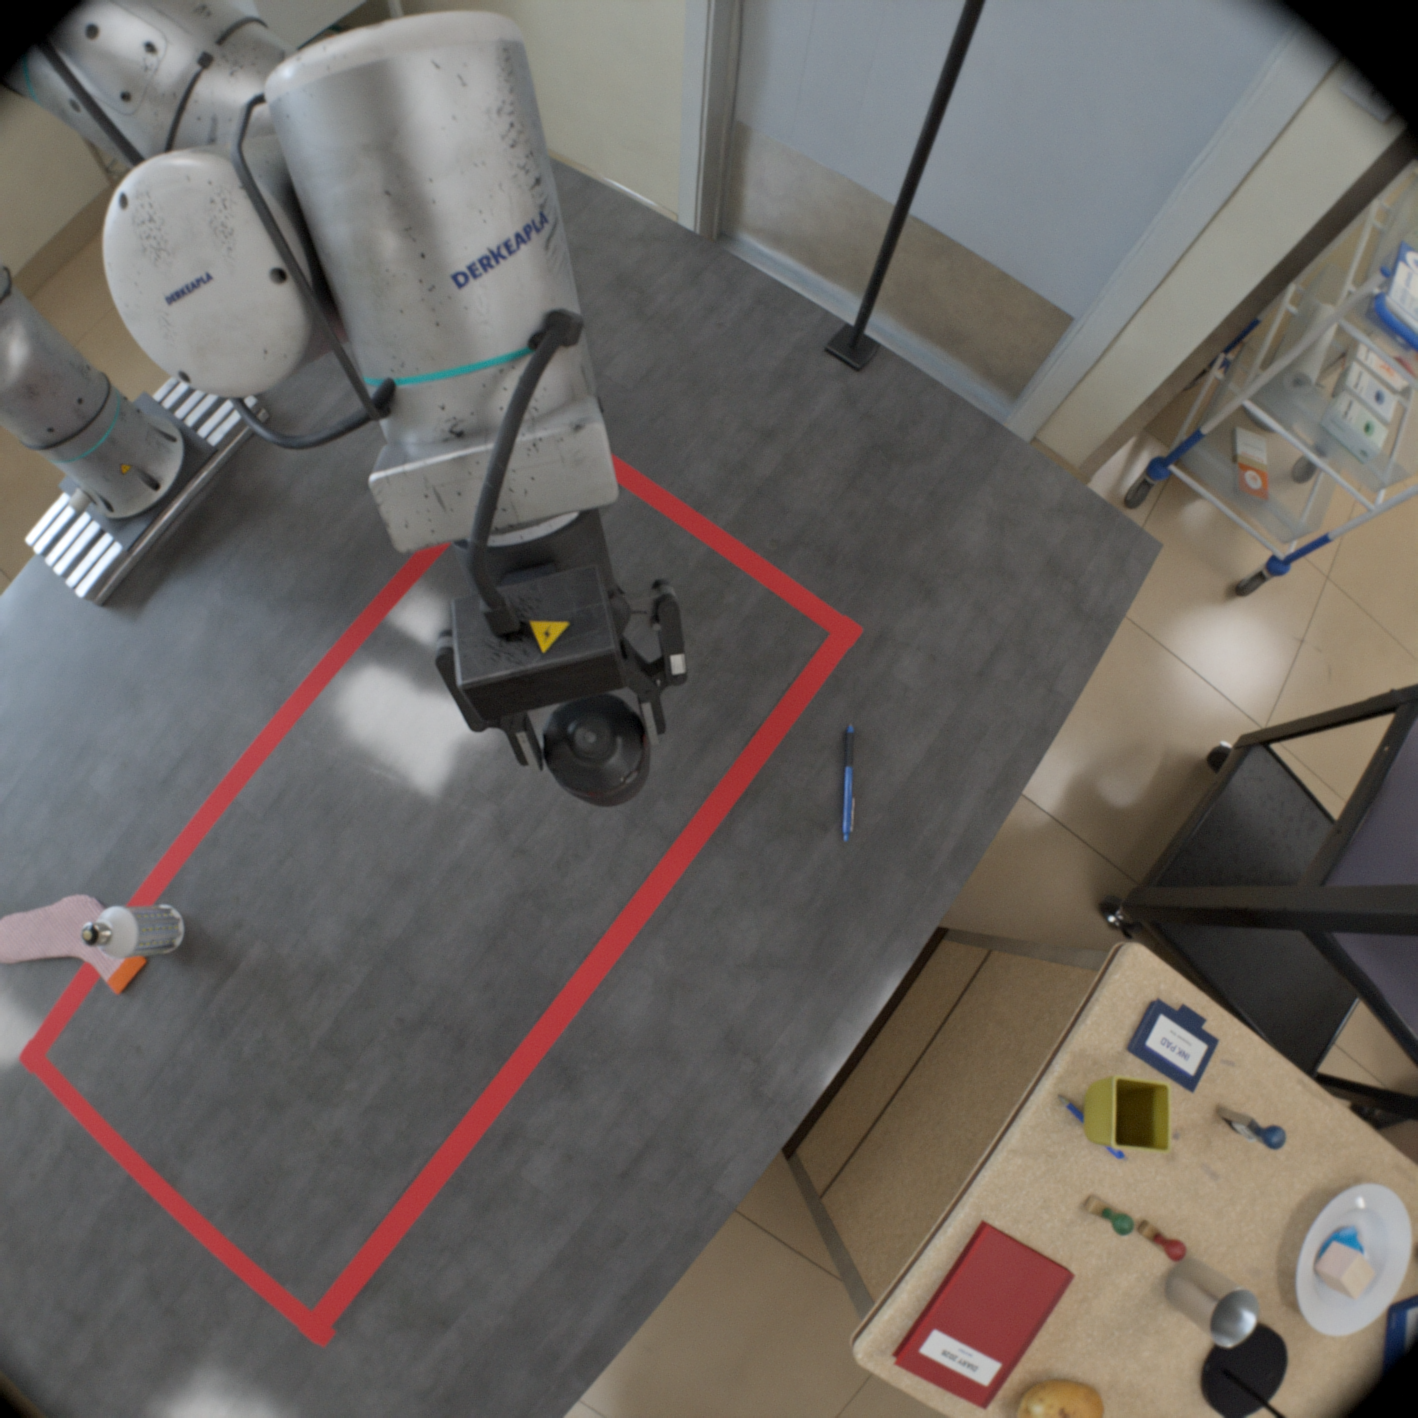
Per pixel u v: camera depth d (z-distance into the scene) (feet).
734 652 2.953
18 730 2.787
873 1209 3.462
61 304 6.375
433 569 2.980
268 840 2.746
